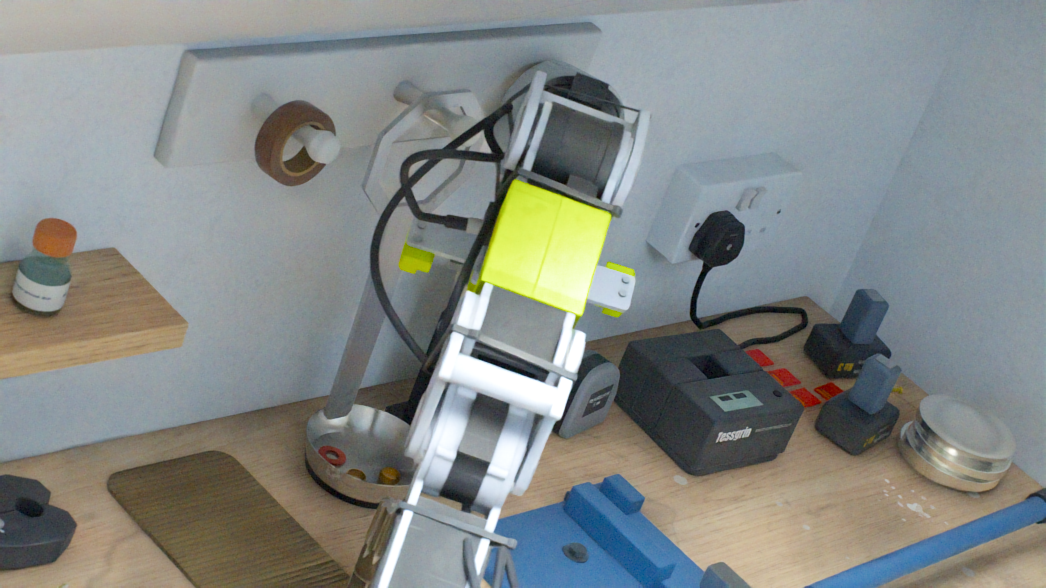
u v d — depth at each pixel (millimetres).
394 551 1469
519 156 1521
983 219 2395
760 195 2219
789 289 2461
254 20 1590
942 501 2222
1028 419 2386
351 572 1828
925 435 2255
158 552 1770
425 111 1784
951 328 2439
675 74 2095
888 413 2256
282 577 1787
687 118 2148
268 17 1585
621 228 2182
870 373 2229
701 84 2131
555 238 1487
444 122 1790
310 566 1809
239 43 1707
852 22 2239
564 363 1444
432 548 1473
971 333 2422
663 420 2125
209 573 1761
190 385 1898
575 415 2075
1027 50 2335
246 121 1732
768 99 2220
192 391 1904
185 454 1885
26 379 1765
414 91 1815
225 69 1685
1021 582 2147
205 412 1932
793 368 2343
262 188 1816
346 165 1867
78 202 1693
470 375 1431
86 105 1642
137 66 1653
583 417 2091
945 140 2416
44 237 1605
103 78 1638
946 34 2369
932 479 2247
